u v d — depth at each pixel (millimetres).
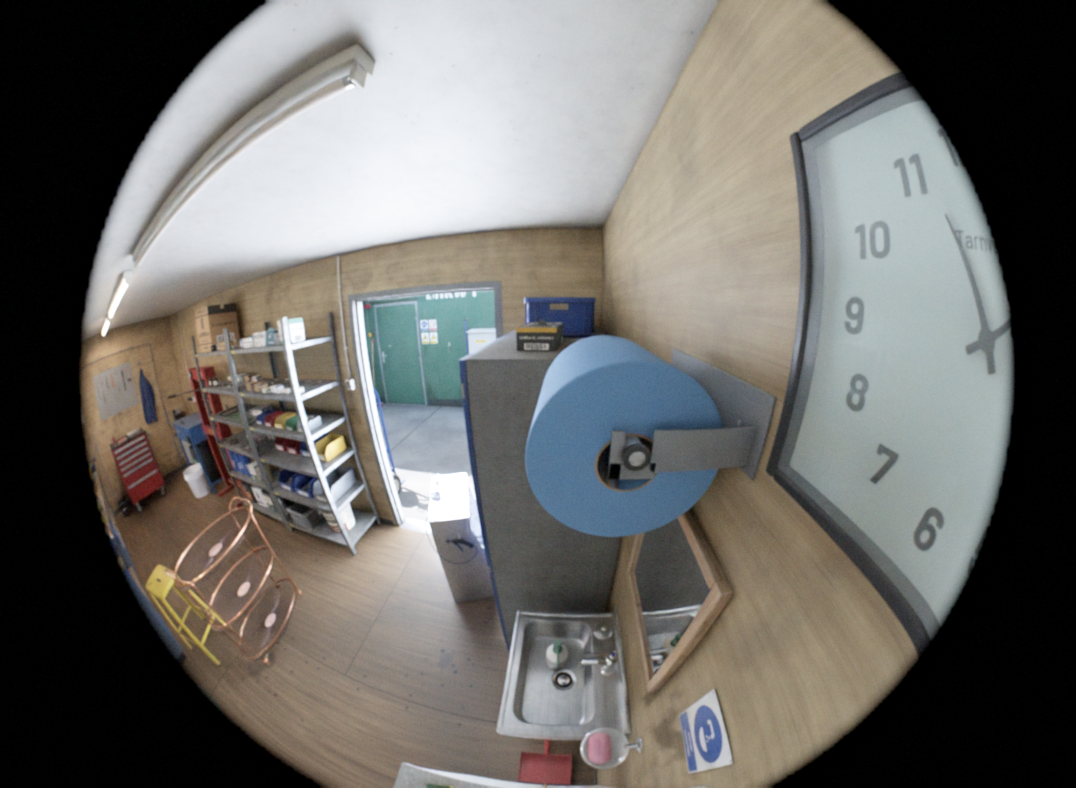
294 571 1469
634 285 827
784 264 206
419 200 948
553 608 1001
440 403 5339
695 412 274
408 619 1360
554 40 265
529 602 998
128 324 1164
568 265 1558
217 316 1513
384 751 491
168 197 254
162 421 1833
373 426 1979
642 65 306
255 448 1619
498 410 763
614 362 270
